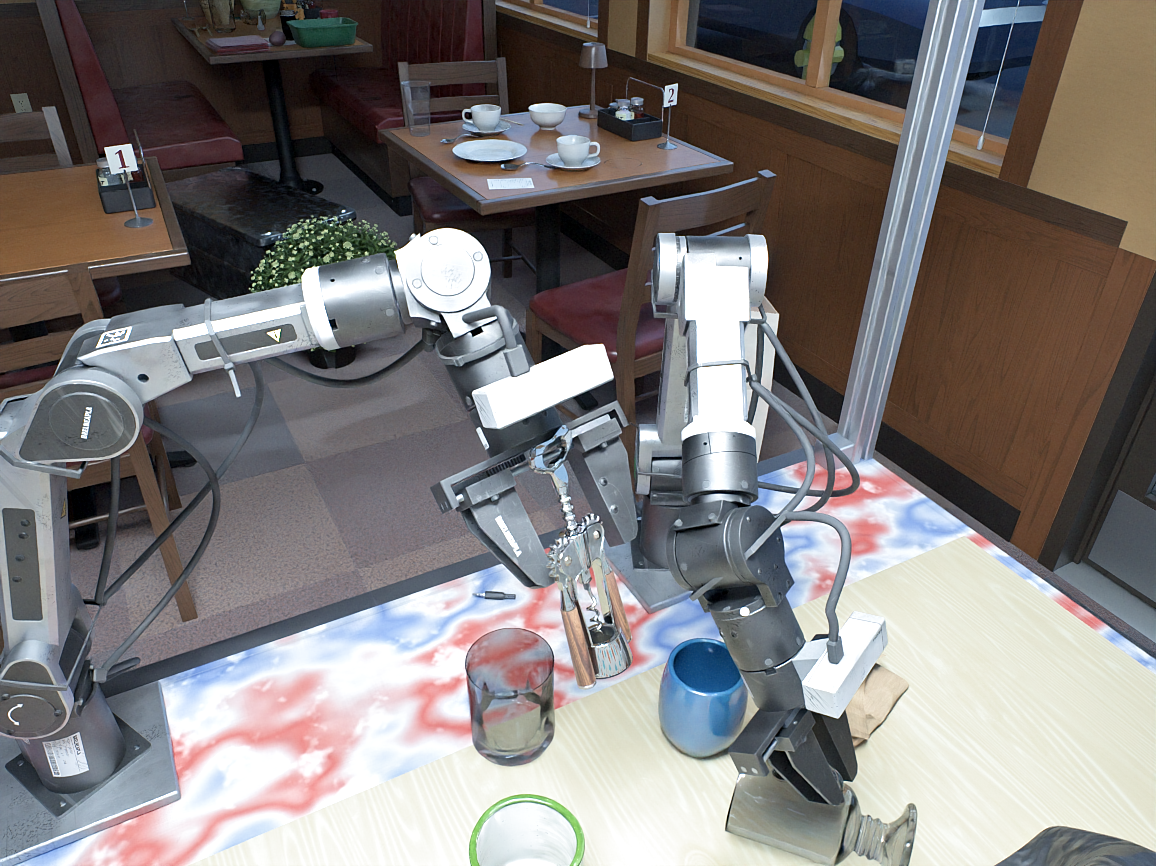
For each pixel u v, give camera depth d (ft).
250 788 2.585
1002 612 3.228
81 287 4.946
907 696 2.896
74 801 2.482
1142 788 2.620
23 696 2.224
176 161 11.683
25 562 2.090
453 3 12.902
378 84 14.702
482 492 1.886
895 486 3.885
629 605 3.241
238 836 2.458
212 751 2.689
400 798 2.556
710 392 2.250
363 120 13.212
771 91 8.476
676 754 2.695
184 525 7.314
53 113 7.974
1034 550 7.100
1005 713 2.844
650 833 2.476
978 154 6.743
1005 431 7.055
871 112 7.780
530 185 7.206
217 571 6.853
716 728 2.549
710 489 2.131
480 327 1.947
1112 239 5.885
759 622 2.108
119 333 1.899
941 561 3.459
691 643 2.675
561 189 7.136
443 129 8.643
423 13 13.926
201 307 1.971
